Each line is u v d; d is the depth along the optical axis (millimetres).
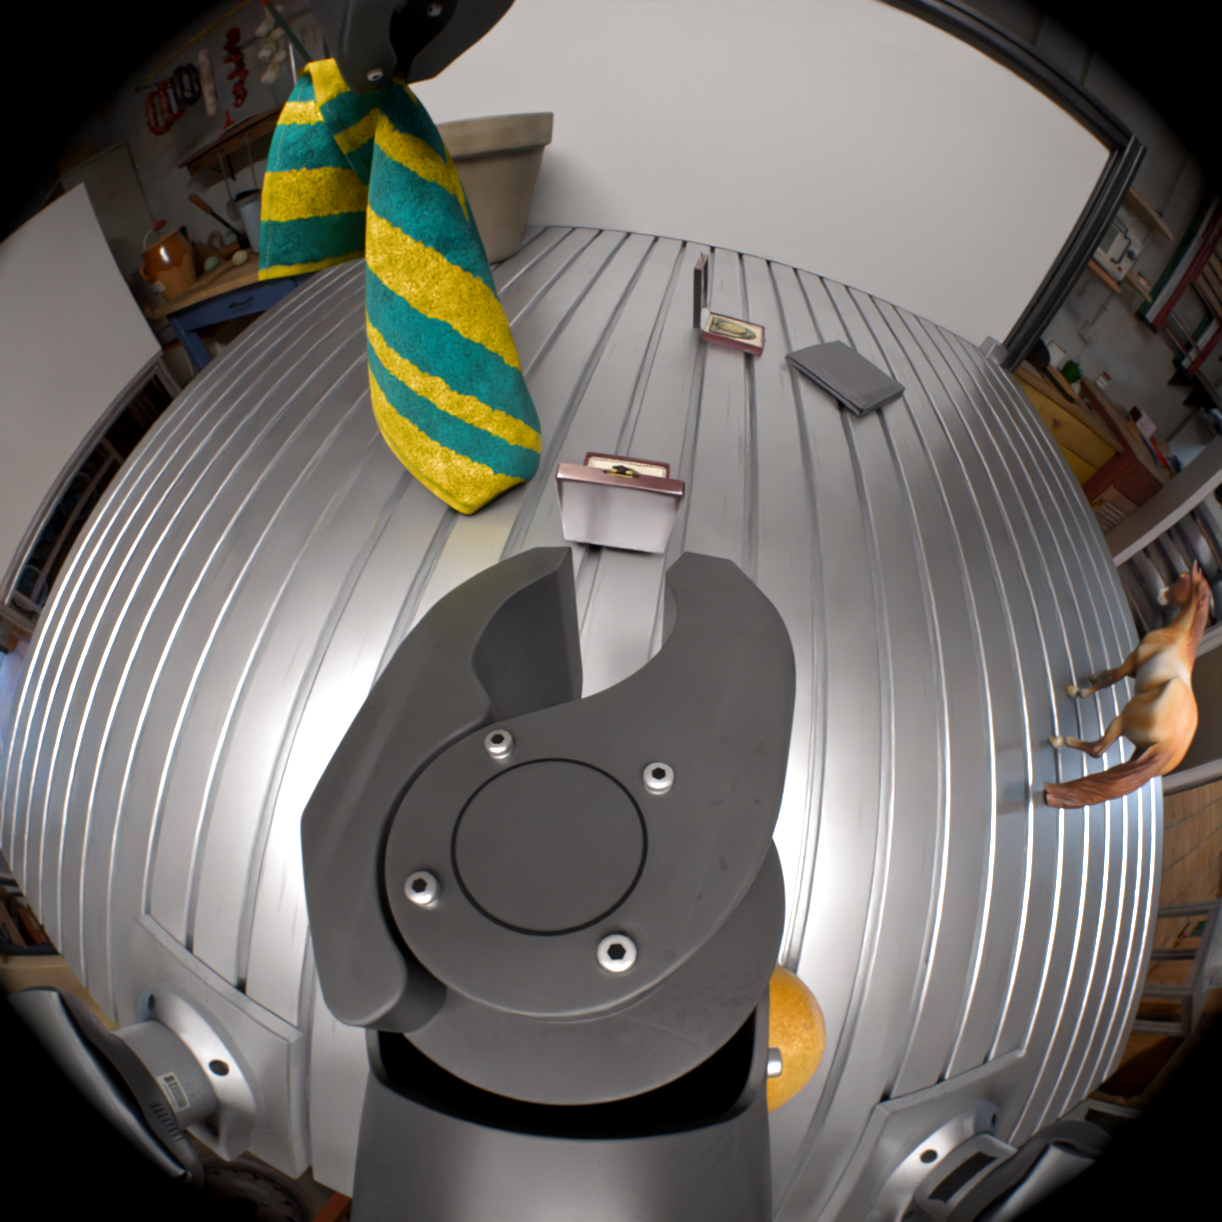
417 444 217
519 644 99
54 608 183
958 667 236
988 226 340
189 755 167
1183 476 547
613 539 232
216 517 243
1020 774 202
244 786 167
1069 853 172
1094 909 145
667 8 184
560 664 123
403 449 224
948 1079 102
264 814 166
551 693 122
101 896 99
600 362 342
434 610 86
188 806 153
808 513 296
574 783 52
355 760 53
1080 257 269
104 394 558
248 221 645
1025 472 364
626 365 343
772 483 290
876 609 261
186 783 159
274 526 249
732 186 445
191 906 127
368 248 136
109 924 92
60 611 182
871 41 155
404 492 263
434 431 210
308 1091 91
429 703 63
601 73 297
